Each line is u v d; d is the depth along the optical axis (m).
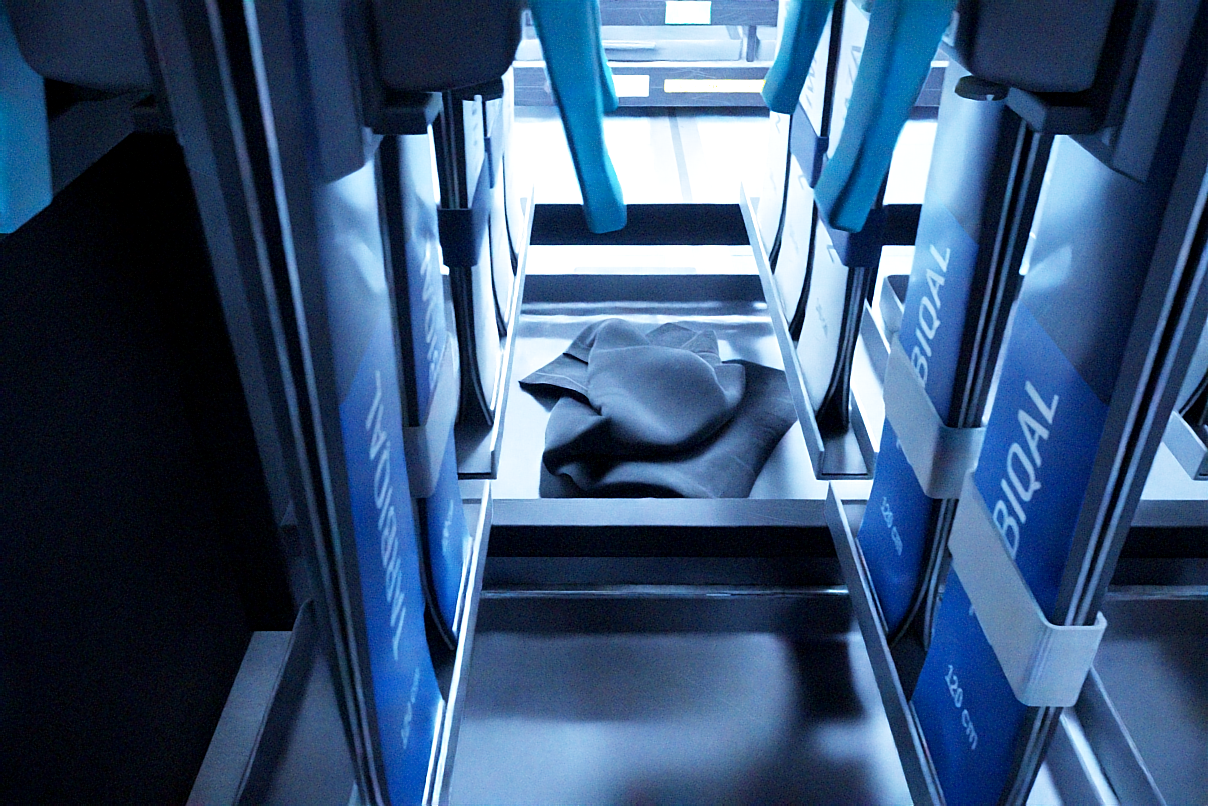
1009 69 0.267
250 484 0.629
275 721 0.606
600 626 0.690
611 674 0.667
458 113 0.577
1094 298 0.307
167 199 0.519
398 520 0.396
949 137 0.435
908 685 0.513
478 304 0.665
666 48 1.943
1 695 0.417
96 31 0.263
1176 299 0.286
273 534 0.653
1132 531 0.655
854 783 0.597
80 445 0.479
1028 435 0.358
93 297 0.492
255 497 0.635
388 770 0.389
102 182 0.500
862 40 0.581
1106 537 0.325
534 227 1.064
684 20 1.901
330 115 0.267
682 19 1.900
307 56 0.257
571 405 0.897
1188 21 0.253
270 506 0.640
